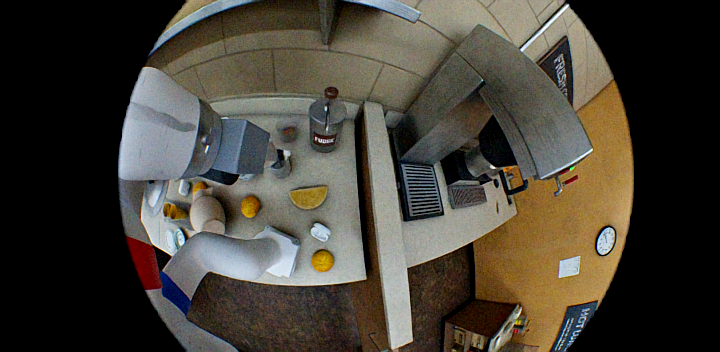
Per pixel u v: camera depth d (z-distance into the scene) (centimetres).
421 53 38.5
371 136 52.3
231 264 12.6
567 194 56.7
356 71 45.0
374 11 23.8
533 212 96.1
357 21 26.6
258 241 22.2
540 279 61.9
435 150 60.4
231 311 49.2
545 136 13.7
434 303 129.0
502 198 106.3
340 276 41.7
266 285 82.4
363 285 56.5
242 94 38.6
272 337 56.0
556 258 52.8
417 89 55.2
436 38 32.0
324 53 35.6
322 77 44.8
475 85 27.7
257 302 69.9
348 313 98.6
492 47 19.2
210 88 26.6
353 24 27.4
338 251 45.0
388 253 38.8
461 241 68.4
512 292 89.7
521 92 16.7
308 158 53.2
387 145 53.4
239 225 34.1
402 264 38.9
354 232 49.6
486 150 31.9
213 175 9.0
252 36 19.7
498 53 18.4
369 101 59.7
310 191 46.4
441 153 63.6
